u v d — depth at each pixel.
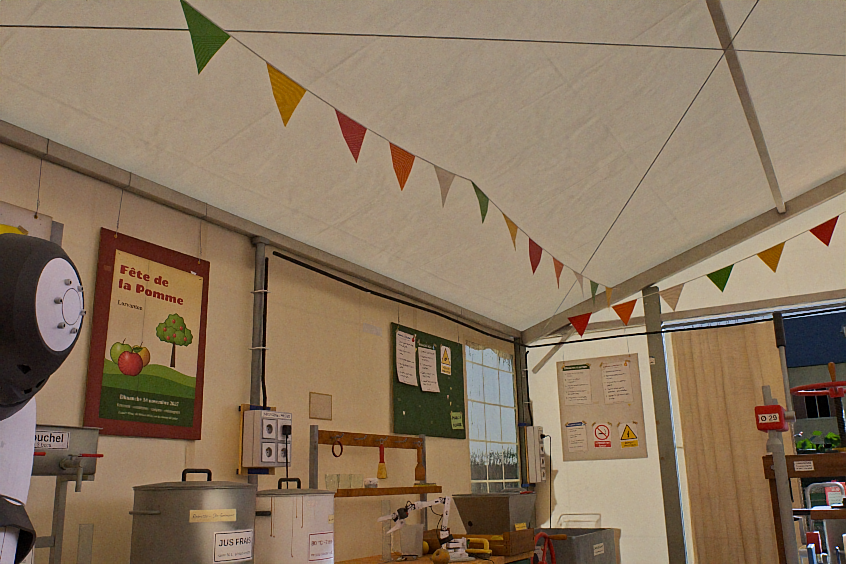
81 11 2.050
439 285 4.514
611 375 5.391
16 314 0.491
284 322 3.427
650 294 5.165
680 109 3.489
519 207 3.874
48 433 2.009
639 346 5.351
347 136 2.450
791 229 5.000
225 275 3.145
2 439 0.549
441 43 2.585
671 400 5.146
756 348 4.918
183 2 1.879
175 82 2.394
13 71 2.164
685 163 4.018
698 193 4.441
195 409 2.857
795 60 3.404
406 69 2.653
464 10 2.480
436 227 3.803
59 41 2.118
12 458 0.553
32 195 2.417
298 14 2.287
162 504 2.201
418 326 4.500
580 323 5.388
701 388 5.033
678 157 3.923
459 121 3.030
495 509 3.980
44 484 2.299
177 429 2.766
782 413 1.960
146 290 2.741
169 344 2.796
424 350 4.473
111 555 2.464
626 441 5.234
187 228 2.992
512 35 2.668
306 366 3.518
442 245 4.013
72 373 2.449
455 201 3.615
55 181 2.498
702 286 5.217
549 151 3.450
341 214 3.432
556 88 3.027
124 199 2.739
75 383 2.453
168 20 2.164
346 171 3.125
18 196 2.373
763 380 4.855
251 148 2.802
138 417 2.622
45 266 0.516
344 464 3.654
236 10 2.201
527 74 2.894
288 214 3.300
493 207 3.795
